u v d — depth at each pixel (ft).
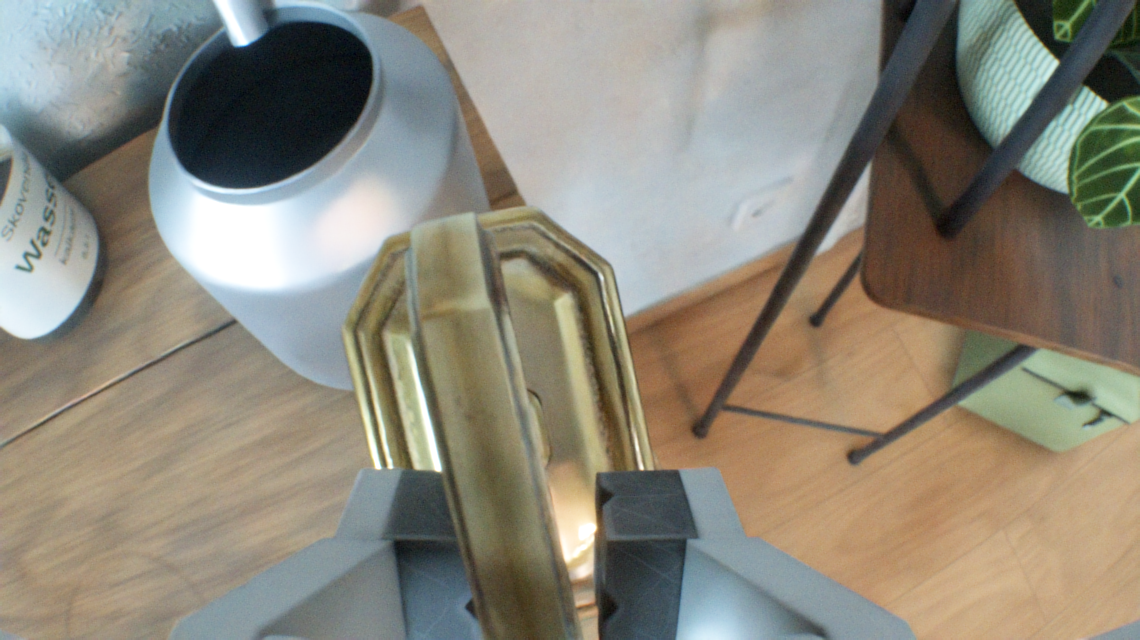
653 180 2.796
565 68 1.983
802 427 3.994
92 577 1.069
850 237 4.342
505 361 0.224
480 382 0.222
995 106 1.631
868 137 1.436
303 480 1.125
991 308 1.686
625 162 2.583
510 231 0.397
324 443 1.143
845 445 3.958
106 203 1.289
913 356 4.108
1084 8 1.301
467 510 0.223
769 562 0.246
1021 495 3.838
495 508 0.223
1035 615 3.615
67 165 1.406
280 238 0.792
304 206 0.785
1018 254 1.731
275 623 0.208
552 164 2.386
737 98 2.527
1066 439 3.621
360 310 0.390
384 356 0.393
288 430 1.150
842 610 0.218
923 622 3.642
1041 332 1.665
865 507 3.850
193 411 1.160
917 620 3.647
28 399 1.166
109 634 1.039
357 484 0.288
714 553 0.252
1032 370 3.232
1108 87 1.452
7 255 0.956
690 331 4.172
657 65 2.155
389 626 0.260
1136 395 3.076
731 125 2.682
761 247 4.049
